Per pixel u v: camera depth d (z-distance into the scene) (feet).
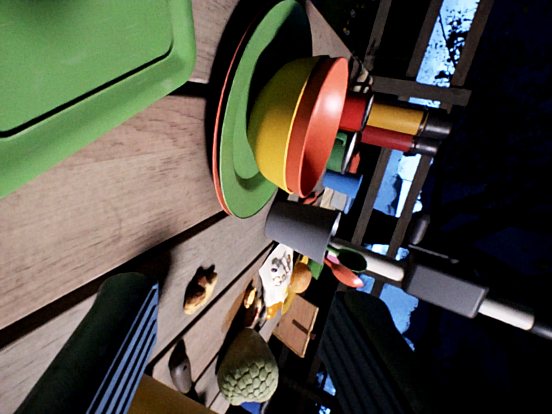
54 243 0.564
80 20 0.450
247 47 0.807
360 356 0.227
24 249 0.517
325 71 0.879
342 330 0.254
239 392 1.575
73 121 0.482
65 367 0.185
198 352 1.396
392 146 3.653
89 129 0.505
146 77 0.593
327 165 2.057
